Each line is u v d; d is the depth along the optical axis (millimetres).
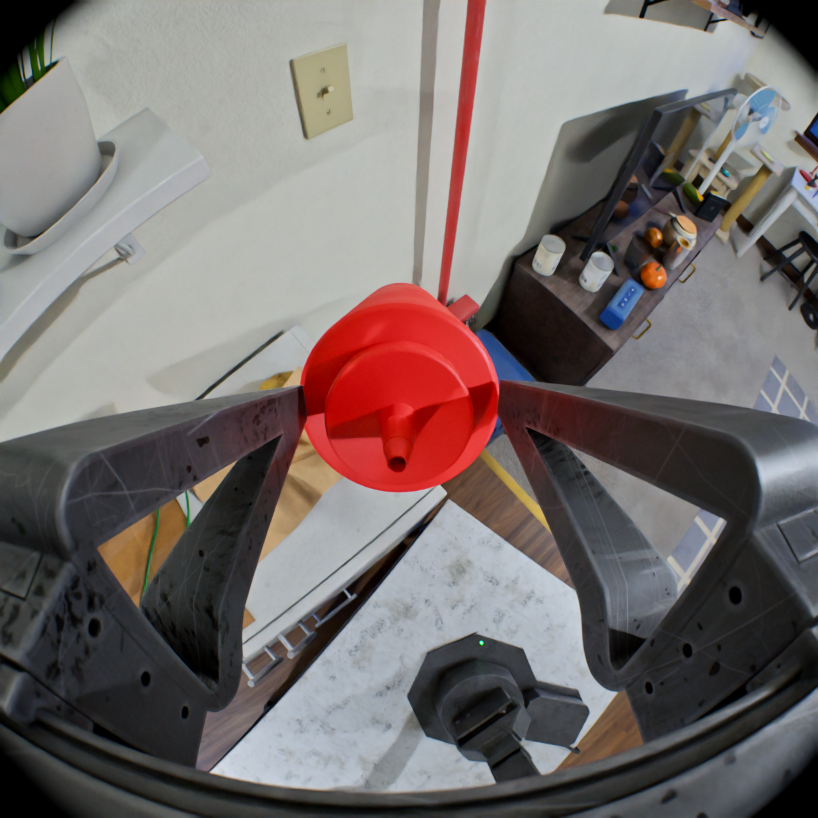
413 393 93
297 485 524
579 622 567
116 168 188
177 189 195
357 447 97
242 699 1133
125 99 207
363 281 739
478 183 721
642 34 533
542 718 468
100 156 180
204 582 58
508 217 935
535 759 481
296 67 295
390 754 490
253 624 493
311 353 101
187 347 528
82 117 138
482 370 102
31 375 327
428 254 824
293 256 552
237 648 59
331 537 539
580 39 479
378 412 94
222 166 348
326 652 552
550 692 515
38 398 355
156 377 518
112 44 154
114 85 188
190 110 266
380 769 479
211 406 62
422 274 878
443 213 732
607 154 1005
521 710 385
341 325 98
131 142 205
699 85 971
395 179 562
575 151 861
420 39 349
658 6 451
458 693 463
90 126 153
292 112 348
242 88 283
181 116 264
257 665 1185
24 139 104
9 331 158
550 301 1158
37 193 138
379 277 766
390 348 89
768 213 1713
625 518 68
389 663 548
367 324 97
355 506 554
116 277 350
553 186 955
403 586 591
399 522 549
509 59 456
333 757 485
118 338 412
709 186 1962
